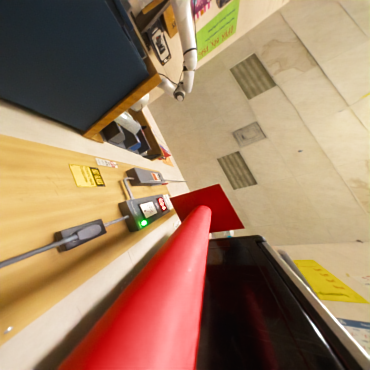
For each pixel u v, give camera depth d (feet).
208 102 7.257
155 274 0.380
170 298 0.308
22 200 1.151
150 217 2.438
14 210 1.079
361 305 3.151
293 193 5.980
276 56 5.813
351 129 5.030
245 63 6.357
